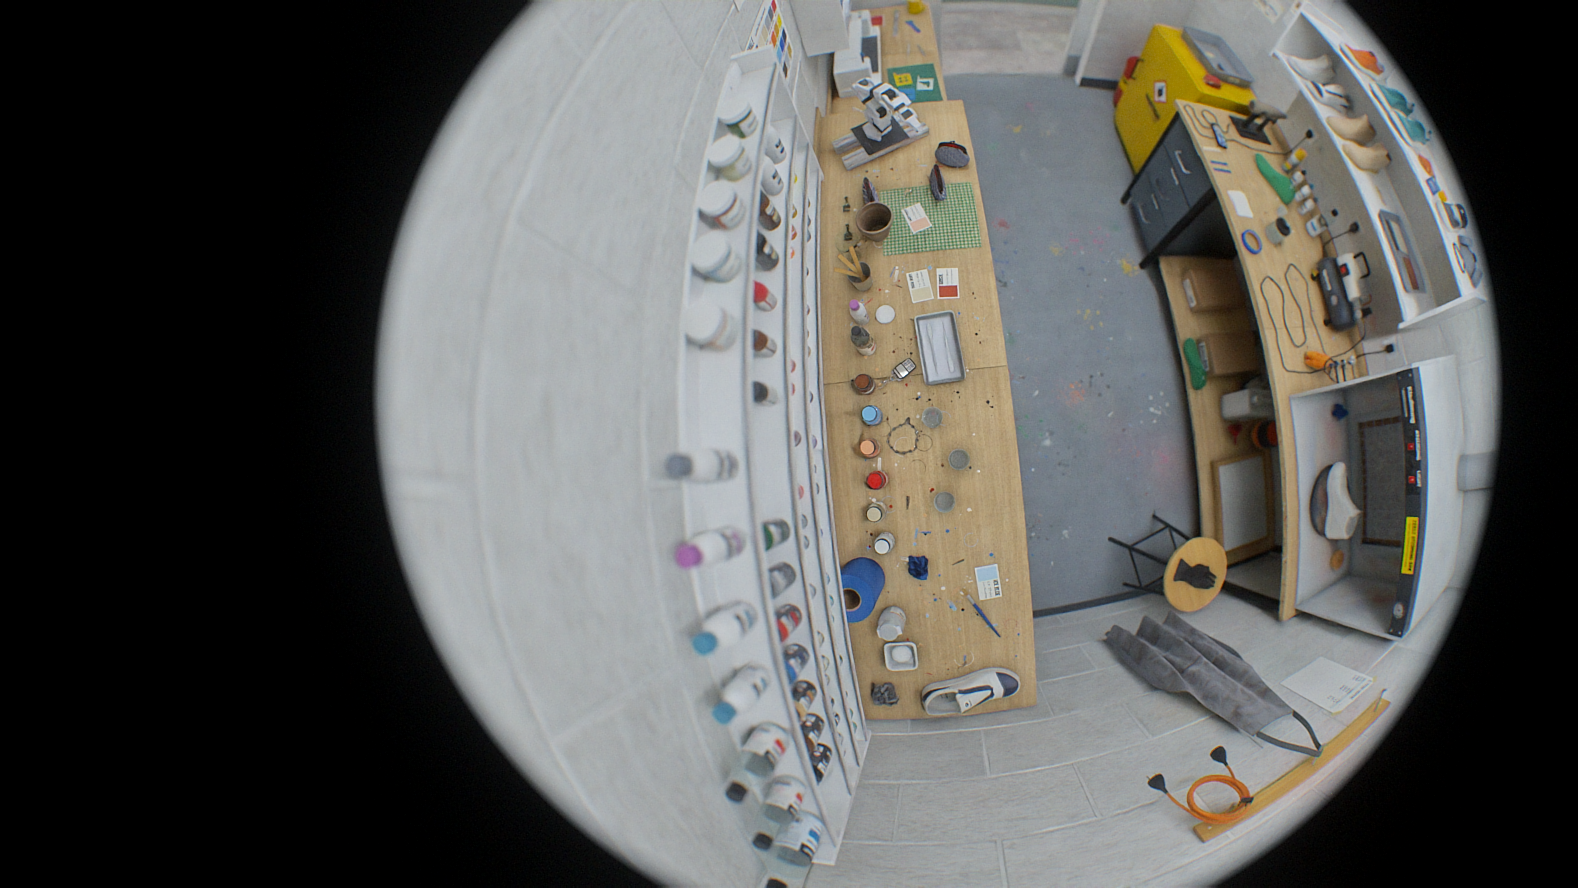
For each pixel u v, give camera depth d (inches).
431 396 5.06
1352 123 30.21
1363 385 41.74
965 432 46.92
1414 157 19.63
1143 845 15.23
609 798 6.25
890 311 48.86
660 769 10.12
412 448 4.07
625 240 15.24
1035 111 94.58
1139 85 72.79
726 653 18.81
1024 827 21.44
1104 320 85.40
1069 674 49.08
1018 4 100.70
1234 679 32.91
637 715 10.67
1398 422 34.17
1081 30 79.14
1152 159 71.18
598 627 10.68
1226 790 17.60
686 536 18.58
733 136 21.44
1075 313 85.68
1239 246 50.77
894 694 42.02
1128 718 35.12
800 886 13.35
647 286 17.31
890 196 51.56
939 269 49.85
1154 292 86.34
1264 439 68.57
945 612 43.83
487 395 7.57
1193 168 58.65
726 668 18.29
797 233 34.81
